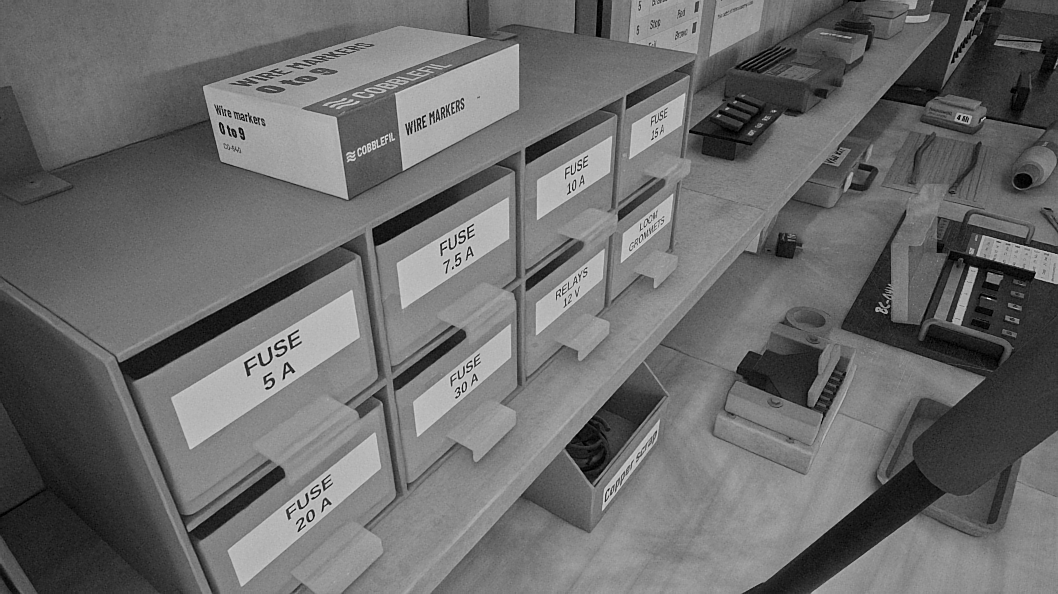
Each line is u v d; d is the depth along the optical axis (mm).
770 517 652
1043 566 604
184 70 400
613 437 733
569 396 478
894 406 778
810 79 954
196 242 293
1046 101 1697
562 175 434
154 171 355
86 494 346
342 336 317
